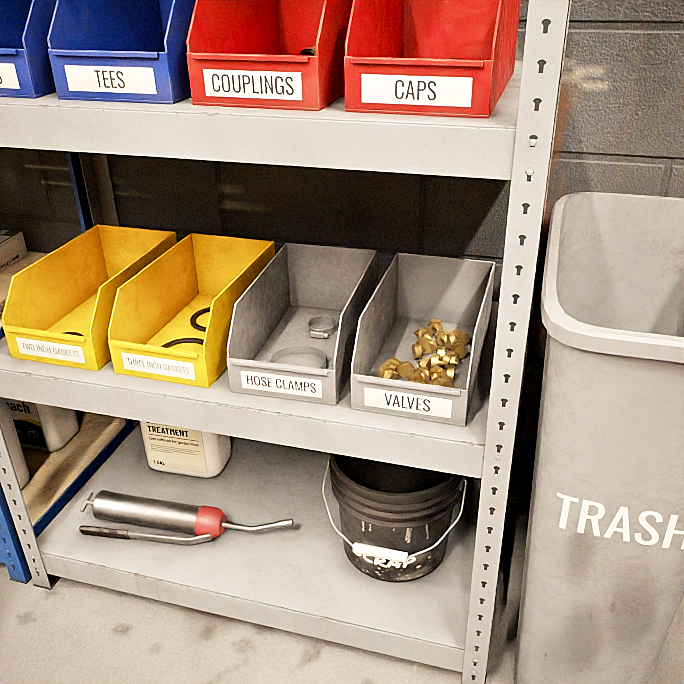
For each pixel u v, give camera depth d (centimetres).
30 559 143.6
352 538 132.7
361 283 117.0
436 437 101.5
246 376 109.9
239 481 159.3
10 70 95.8
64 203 156.1
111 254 143.4
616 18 110.3
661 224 120.0
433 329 125.2
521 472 156.7
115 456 167.7
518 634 121.5
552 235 105.4
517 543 155.1
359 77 83.7
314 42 112.3
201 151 89.8
